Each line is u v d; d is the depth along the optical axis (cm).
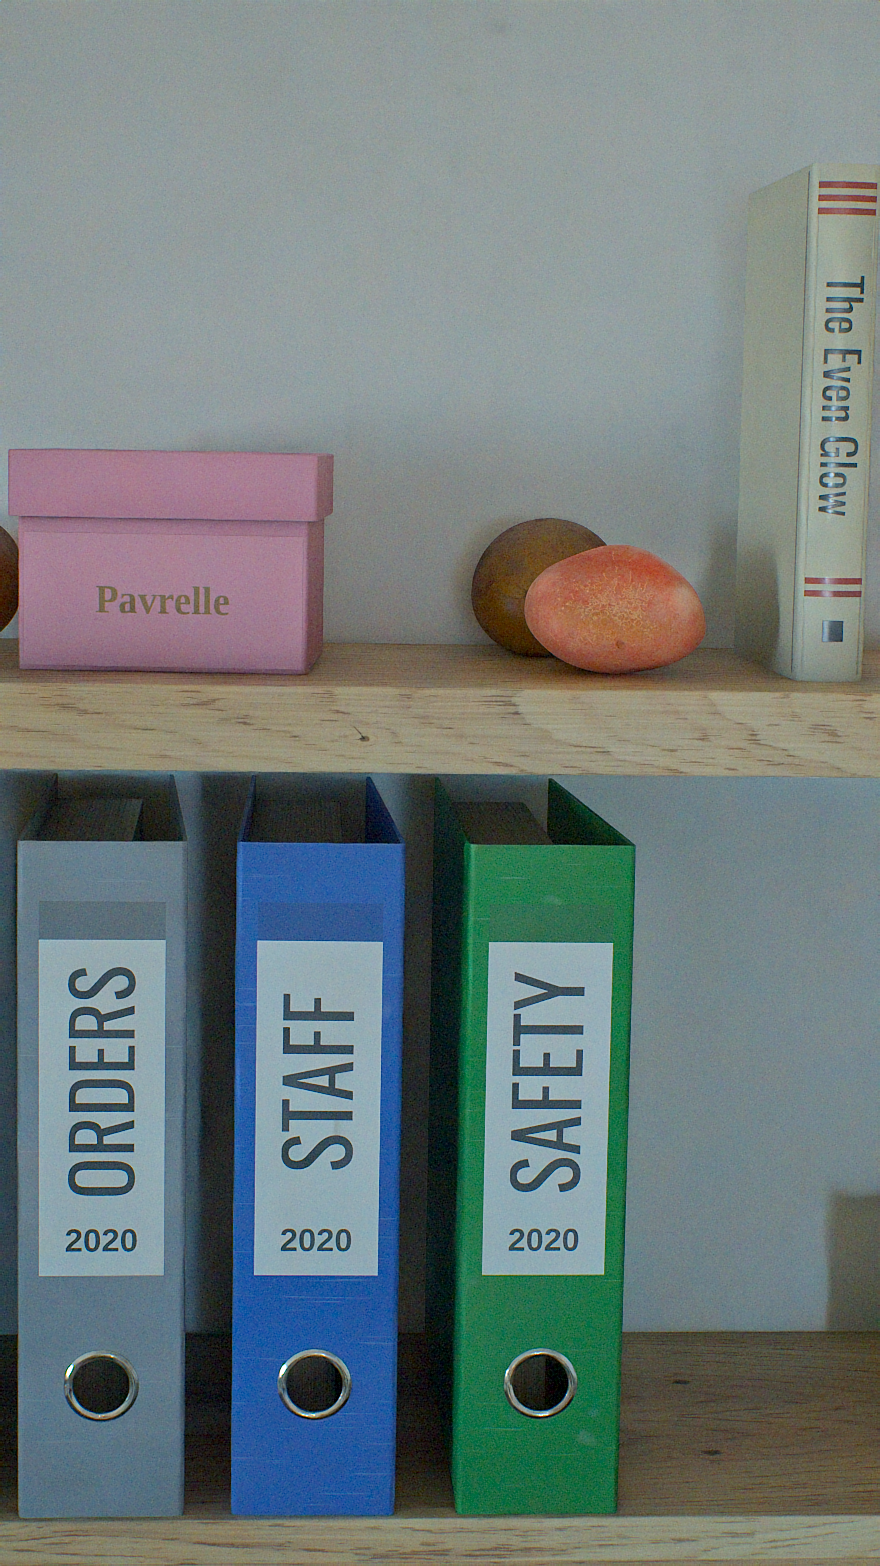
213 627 121.6
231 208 139.0
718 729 117.9
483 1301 121.1
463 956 121.0
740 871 145.3
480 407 141.2
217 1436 131.4
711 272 141.0
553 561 132.0
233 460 120.3
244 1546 121.3
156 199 138.7
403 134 139.1
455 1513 122.4
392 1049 119.3
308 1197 119.9
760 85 140.0
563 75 139.2
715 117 140.0
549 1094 120.0
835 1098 147.3
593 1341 121.7
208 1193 145.7
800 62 139.9
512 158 139.6
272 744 116.7
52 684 115.8
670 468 142.2
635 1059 146.3
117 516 120.6
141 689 116.0
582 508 142.2
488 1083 119.8
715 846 145.0
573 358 141.1
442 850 135.5
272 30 138.0
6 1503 122.6
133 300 139.3
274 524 121.0
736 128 140.2
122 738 116.3
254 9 137.8
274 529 121.0
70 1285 119.7
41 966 117.8
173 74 137.9
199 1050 144.6
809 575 123.1
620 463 142.0
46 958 117.7
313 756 116.9
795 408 124.2
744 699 117.8
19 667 122.0
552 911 119.0
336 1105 119.5
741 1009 146.3
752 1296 148.4
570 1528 122.2
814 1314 148.8
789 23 139.6
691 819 144.7
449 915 130.1
